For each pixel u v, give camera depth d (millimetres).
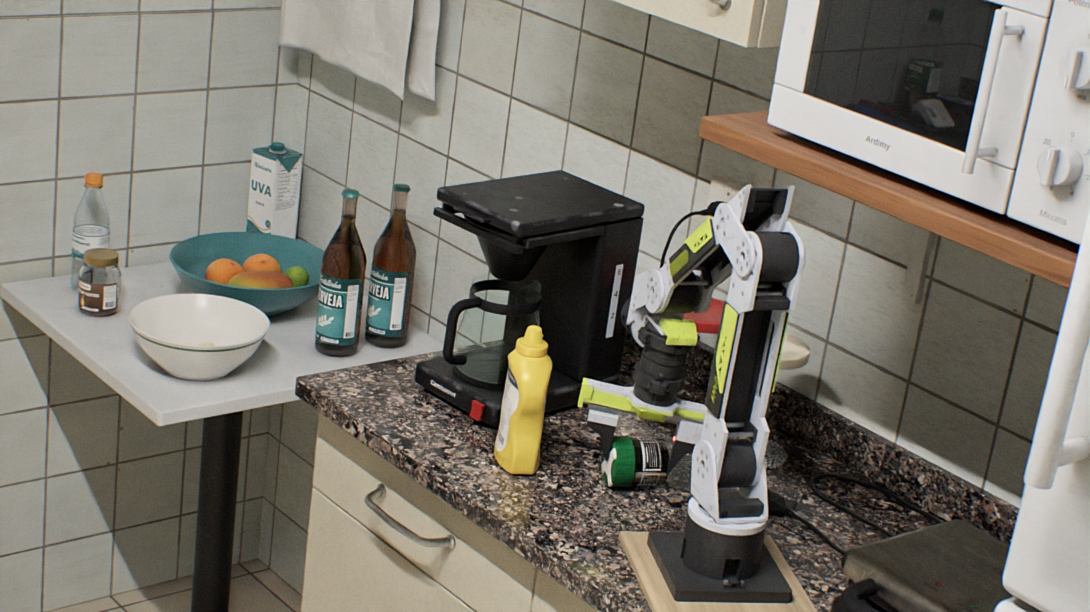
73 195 3265
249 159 3484
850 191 1936
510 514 2238
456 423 2471
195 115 3371
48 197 3234
